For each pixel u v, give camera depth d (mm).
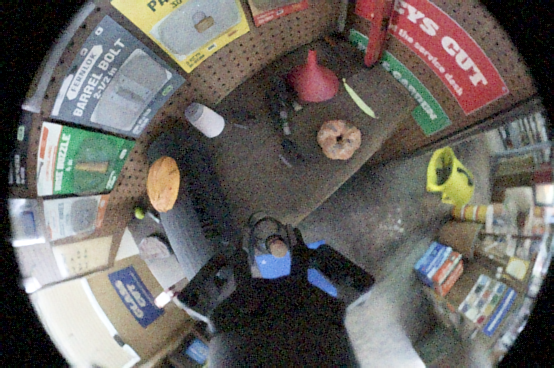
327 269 137
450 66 142
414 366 939
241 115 368
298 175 368
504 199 615
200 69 237
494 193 875
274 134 375
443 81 205
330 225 1237
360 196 1216
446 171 860
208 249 242
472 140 1017
